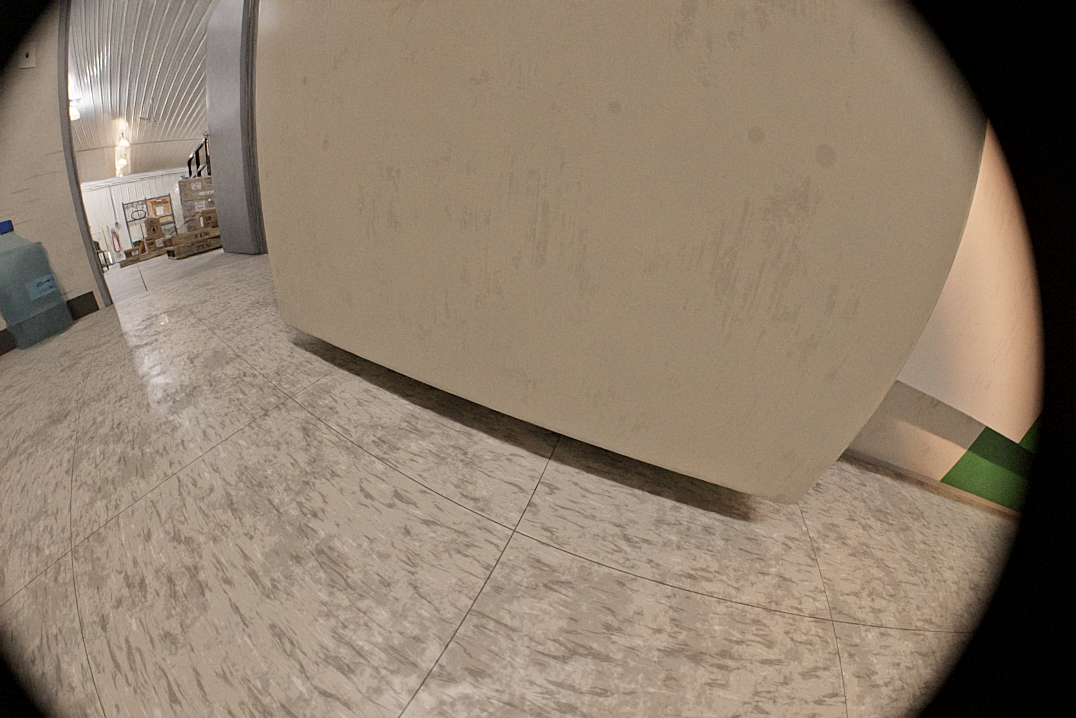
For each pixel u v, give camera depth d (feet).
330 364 1.272
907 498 0.444
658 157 0.382
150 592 0.313
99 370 0.999
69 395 0.748
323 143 0.700
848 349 0.309
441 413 1.035
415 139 0.576
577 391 0.685
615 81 0.344
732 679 0.268
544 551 0.603
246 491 0.640
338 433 0.902
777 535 0.533
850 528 0.461
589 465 0.845
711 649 0.337
